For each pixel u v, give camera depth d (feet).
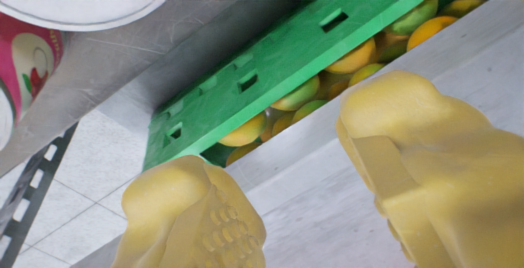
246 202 0.308
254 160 0.678
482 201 0.168
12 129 0.785
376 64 1.722
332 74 1.974
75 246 5.093
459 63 0.546
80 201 4.726
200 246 0.227
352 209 0.665
